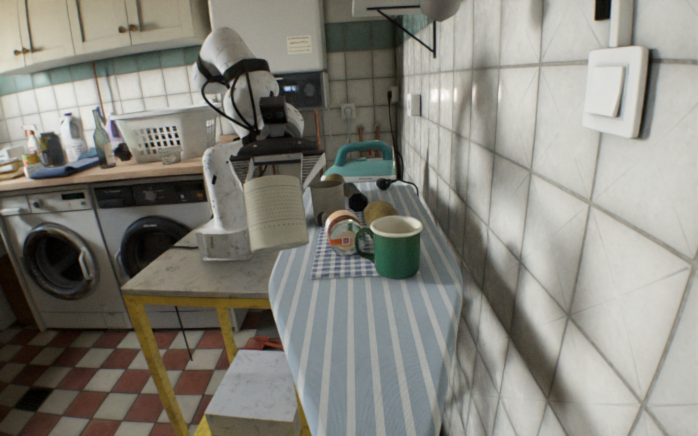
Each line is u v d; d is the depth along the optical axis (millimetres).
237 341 1838
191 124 1665
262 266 885
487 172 715
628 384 331
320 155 606
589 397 396
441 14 478
